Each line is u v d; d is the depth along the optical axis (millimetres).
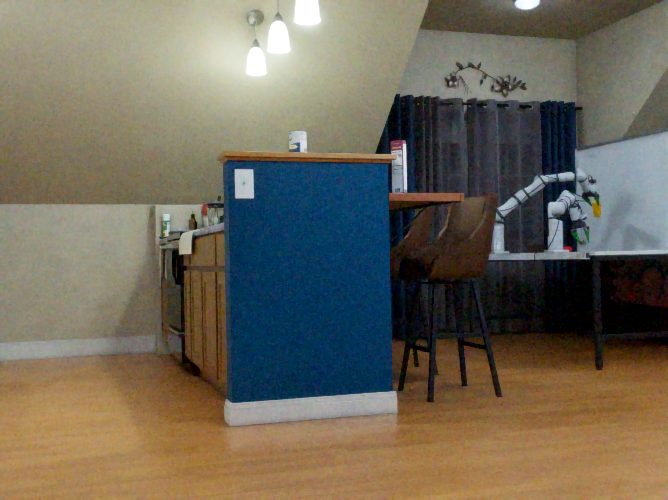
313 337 3758
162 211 6540
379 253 3866
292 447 3192
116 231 6587
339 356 3795
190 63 5707
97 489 2664
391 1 5672
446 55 7515
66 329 6456
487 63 7642
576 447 3105
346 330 3808
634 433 3330
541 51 7821
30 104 5687
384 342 3865
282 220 3724
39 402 4373
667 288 6403
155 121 6031
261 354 3682
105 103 5813
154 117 6001
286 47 4897
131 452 3170
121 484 2717
